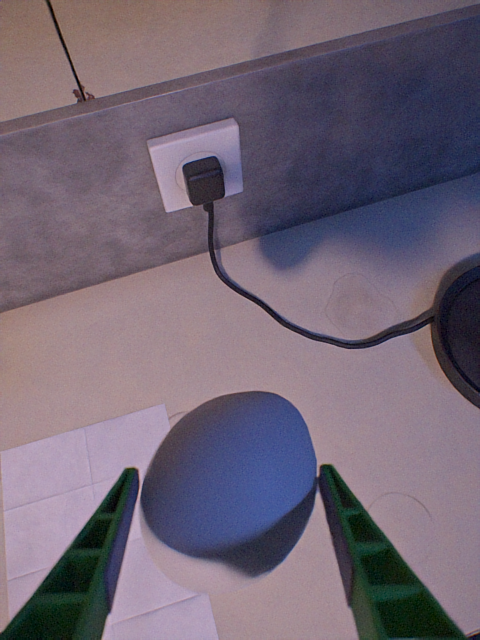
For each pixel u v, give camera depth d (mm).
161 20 376
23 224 475
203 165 451
